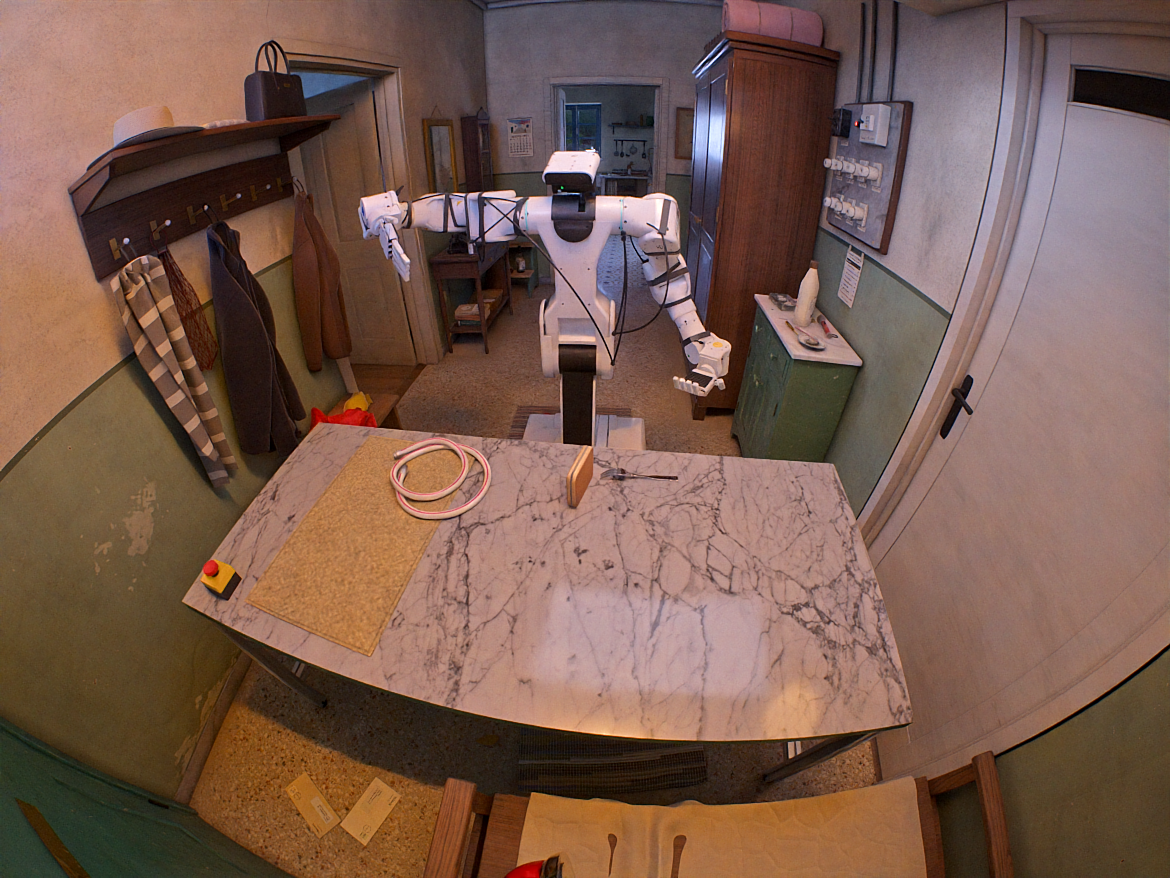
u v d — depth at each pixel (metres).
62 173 0.441
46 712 0.379
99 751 0.499
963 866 0.384
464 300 3.515
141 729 0.683
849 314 1.505
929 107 0.792
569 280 1.131
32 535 0.479
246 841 0.714
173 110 0.717
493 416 2.564
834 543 0.883
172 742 0.785
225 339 1.083
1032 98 0.439
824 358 1.413
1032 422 0.656
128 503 0.814
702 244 2.262
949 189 0.808
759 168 1.623
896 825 0.536
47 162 0.383
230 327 1.074
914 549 1.101
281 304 1.465
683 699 0.639
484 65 3.070
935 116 0.779
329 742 1.079
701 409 2.453
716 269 1.957
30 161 0.332
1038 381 0.635
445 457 1.144
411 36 1.879
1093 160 0.352
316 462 1.131
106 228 0.628
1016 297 0.686
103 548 0.708
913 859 0.454
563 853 0.528
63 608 0.537
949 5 0.504
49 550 0.526
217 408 1.187
